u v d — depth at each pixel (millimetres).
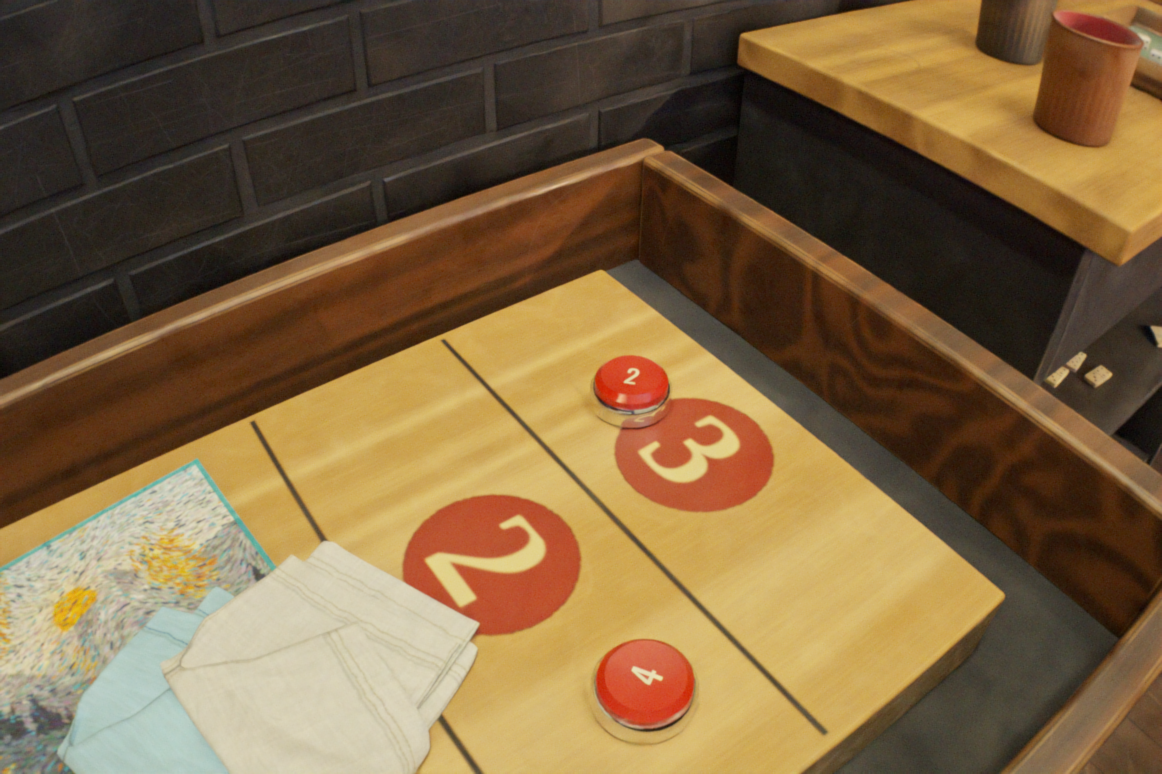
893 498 624
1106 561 513
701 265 766
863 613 475
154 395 621
